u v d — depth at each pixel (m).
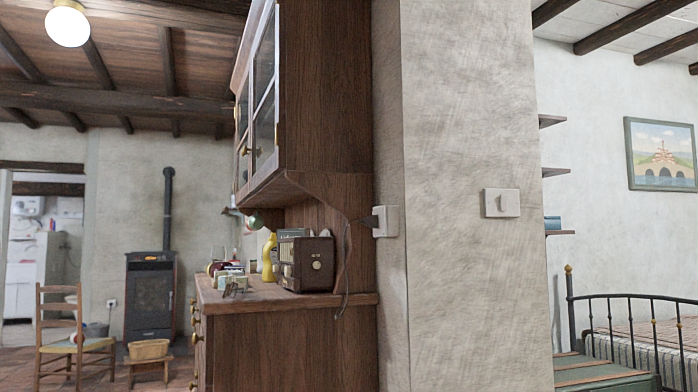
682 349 1.854
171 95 3.903
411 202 1.152
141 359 3.335
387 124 1.259
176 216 5.345
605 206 2.662
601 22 2.459
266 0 1.542
